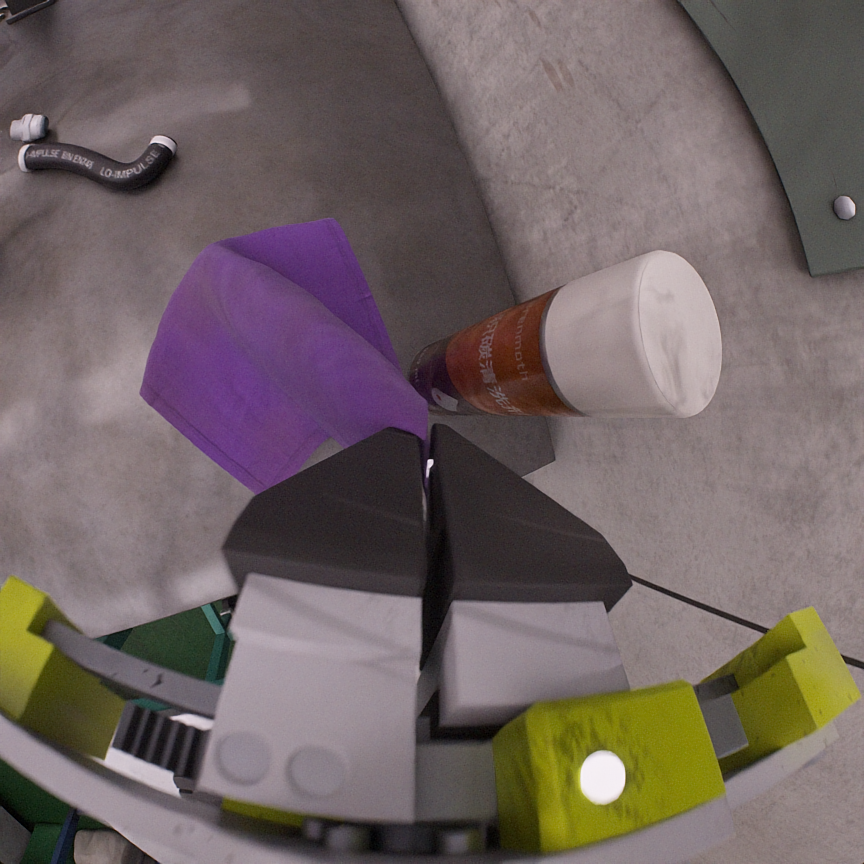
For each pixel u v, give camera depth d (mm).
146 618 234
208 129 234
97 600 217
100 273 213
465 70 287
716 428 218
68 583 206
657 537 297
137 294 228
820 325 130
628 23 135
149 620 235
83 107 176
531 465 365
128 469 232
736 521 216
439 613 51
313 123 270
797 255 129
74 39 144
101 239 210
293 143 266
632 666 368
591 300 122
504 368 178
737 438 203
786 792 147
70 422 210
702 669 263
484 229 338
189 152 231
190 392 249
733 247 164
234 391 262
